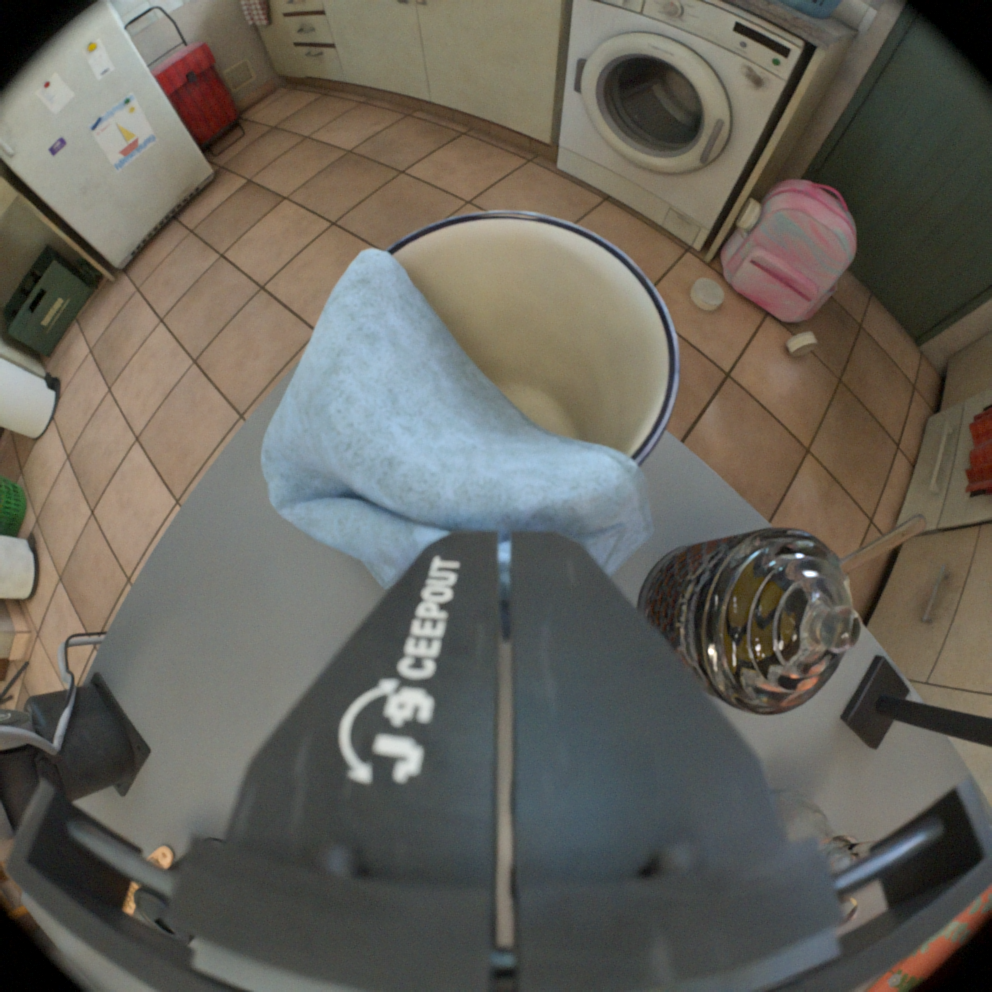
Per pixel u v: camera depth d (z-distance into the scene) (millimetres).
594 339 186
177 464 1108
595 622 71
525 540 91
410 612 73
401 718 55
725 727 51
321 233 1247
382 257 133
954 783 211
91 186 824
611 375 188
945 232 715
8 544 918
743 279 1085
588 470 122
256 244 1252
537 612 73
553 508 117
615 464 120
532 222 141
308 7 875
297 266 1220
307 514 150
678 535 268
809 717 242
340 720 54
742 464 1077
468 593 78
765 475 1071
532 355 235
